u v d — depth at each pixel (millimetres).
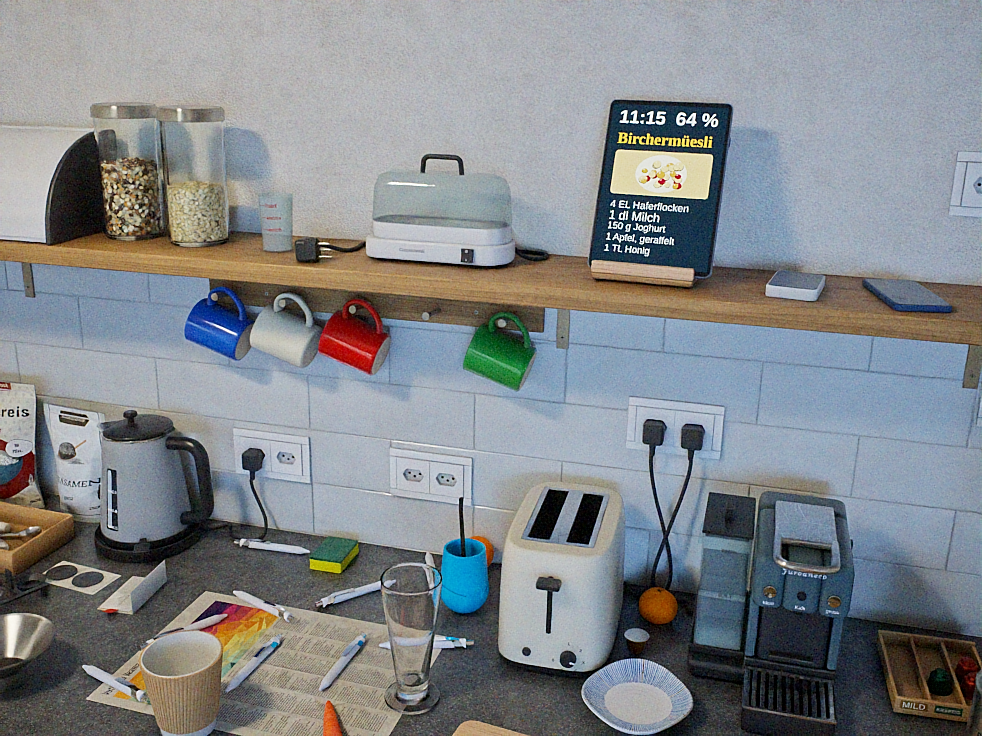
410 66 1525
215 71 1613
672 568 1608
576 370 1586
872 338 1452
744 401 1528
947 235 1390
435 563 1723
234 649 1466
